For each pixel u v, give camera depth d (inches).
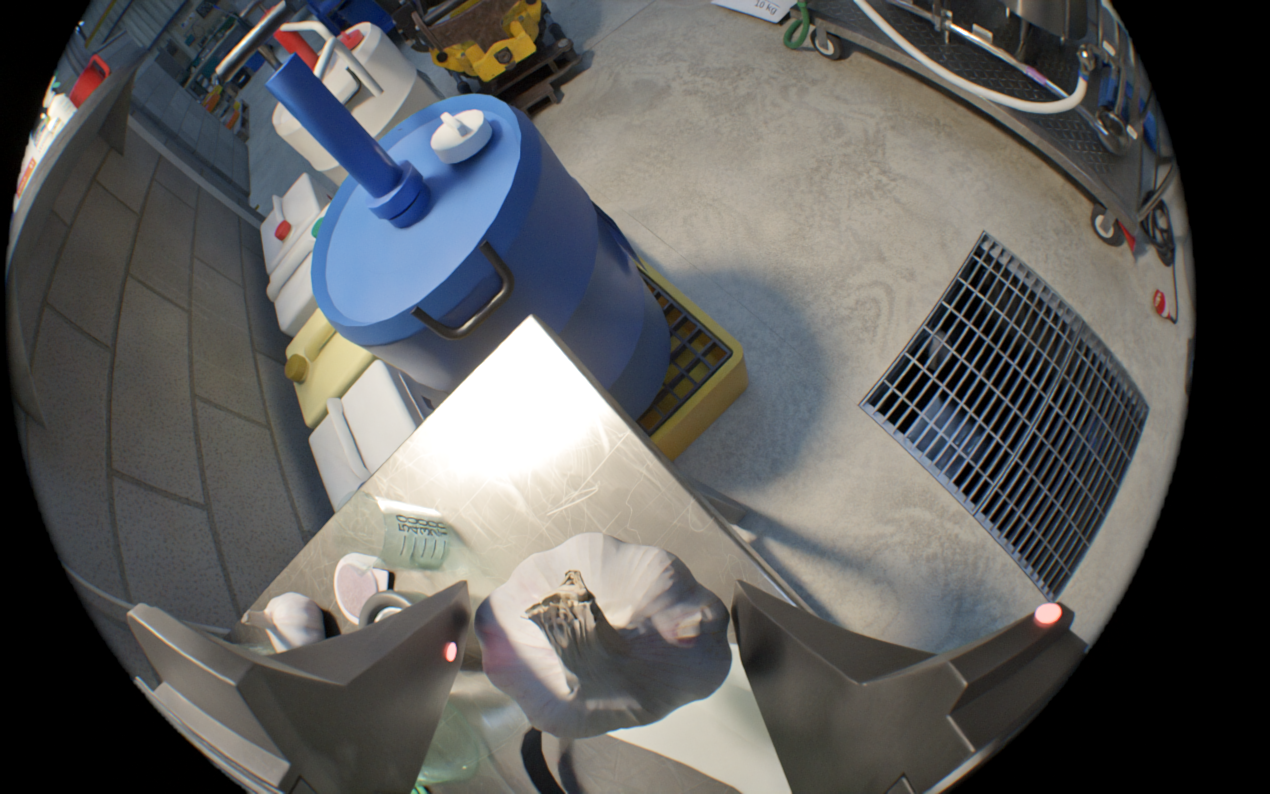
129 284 26.18
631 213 58.95
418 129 28.21
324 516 31.77
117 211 28.22
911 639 29.37
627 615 3.59
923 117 48.85
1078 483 27.29
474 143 23.55
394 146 28.55
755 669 3.35
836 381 42.30
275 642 9.59
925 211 44.73
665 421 39.47
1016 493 30.93
